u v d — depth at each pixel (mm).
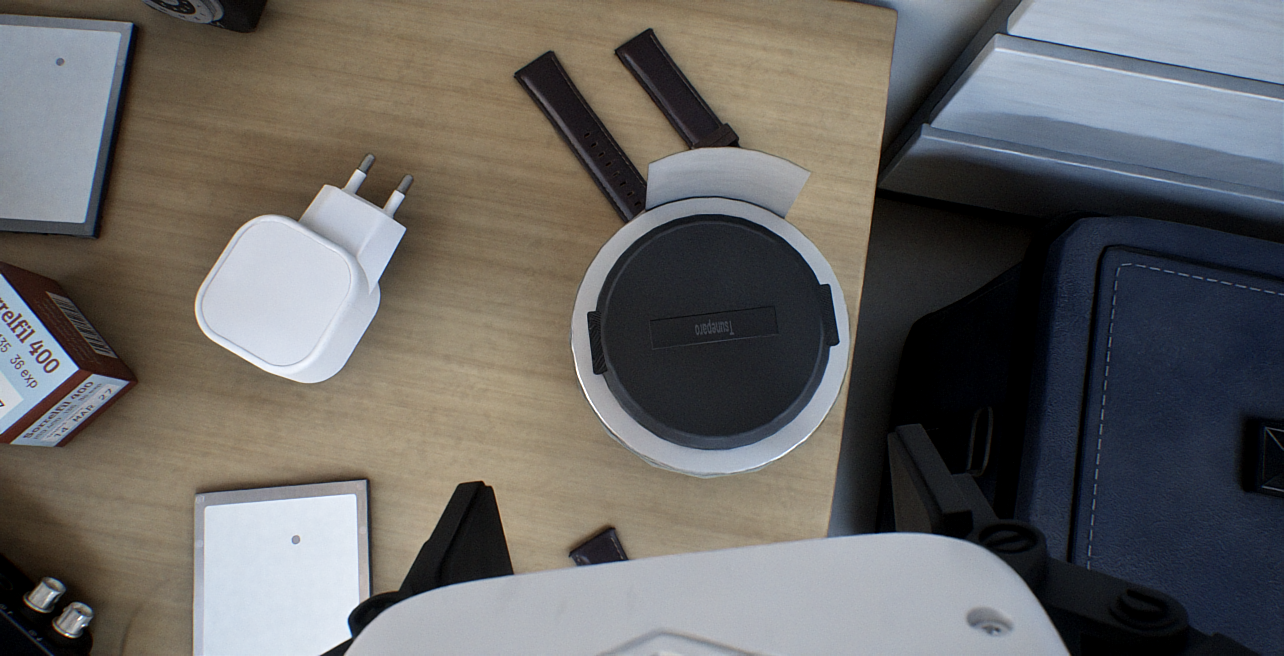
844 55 402
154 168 386
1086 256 378
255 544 351
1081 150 466
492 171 388
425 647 123
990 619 112
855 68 400
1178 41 357
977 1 398
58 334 334
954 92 436
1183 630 128
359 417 366
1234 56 360
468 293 377
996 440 403
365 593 348
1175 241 380
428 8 403
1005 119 449
